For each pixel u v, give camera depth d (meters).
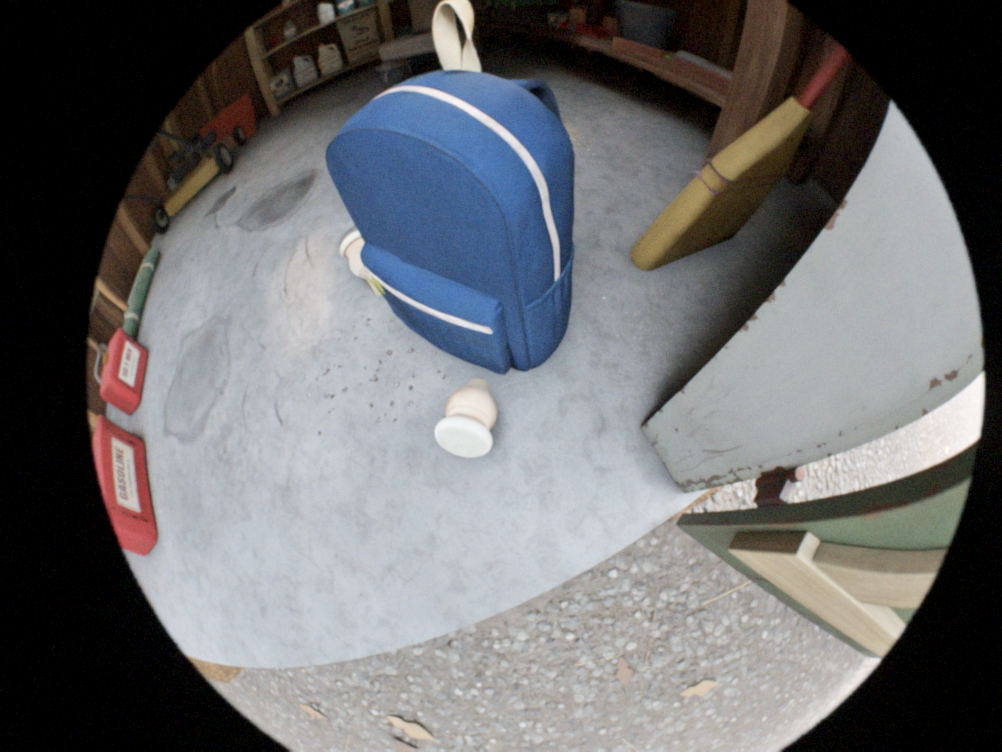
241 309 0.571
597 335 0.516
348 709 0.265
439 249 0.294
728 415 0.258
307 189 0.753
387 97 0.205
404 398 0.478
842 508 0.128
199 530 0.365
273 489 0.414
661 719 0.268
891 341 0.097
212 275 0.639
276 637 0.306
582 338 0.514
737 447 0.261
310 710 0.244
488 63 1.207
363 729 0.248
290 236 0.661
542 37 1.384
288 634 0.313
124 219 0.510
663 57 0.614
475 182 0.207
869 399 0.120
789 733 0.172
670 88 1.055
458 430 0.376
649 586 0.364
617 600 0.359
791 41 0.239
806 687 0.235
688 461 0.360
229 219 0.758
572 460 0.437
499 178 0.211
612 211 0.641
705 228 0.487
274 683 0.257
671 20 0.578
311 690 0.270
